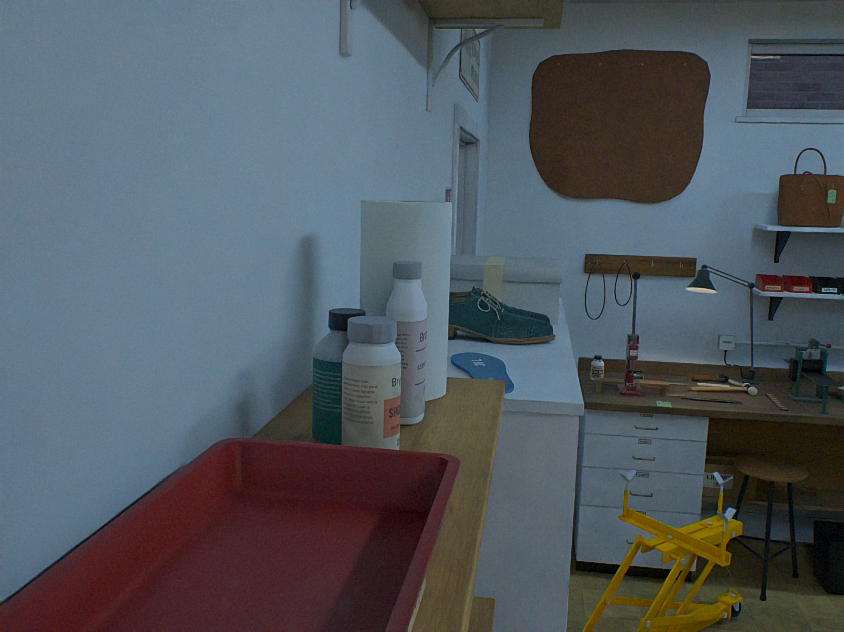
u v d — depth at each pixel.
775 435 4.170
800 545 4.244
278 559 0.519
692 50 3.973
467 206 3.462
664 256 4.142
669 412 3.600
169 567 0.505
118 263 0.517
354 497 0.611
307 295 0.956
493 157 4.197
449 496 0.526
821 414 3.540
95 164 0.485
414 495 0.604
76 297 0.471
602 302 4.231
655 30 3.984
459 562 0.530
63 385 0.463
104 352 0.505
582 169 4.125
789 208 3.859
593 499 3.772
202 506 0.573
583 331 4.269
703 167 4.051
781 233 3.996
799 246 4.042
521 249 4.250
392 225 0.879
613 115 4.071
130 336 0.537
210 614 0.452
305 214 0.932
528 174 4.184
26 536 0.435
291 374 0.907
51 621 0.400
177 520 0.535
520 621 1.150
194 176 0.625
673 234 4.123
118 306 0.520
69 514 0.475
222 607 0.460
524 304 1.689
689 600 3.242
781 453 4.180
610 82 4.049
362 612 0.458
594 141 4.102
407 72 1.585
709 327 4.169
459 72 2.557
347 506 0.606
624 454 3.717
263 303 0.801
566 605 1.136
